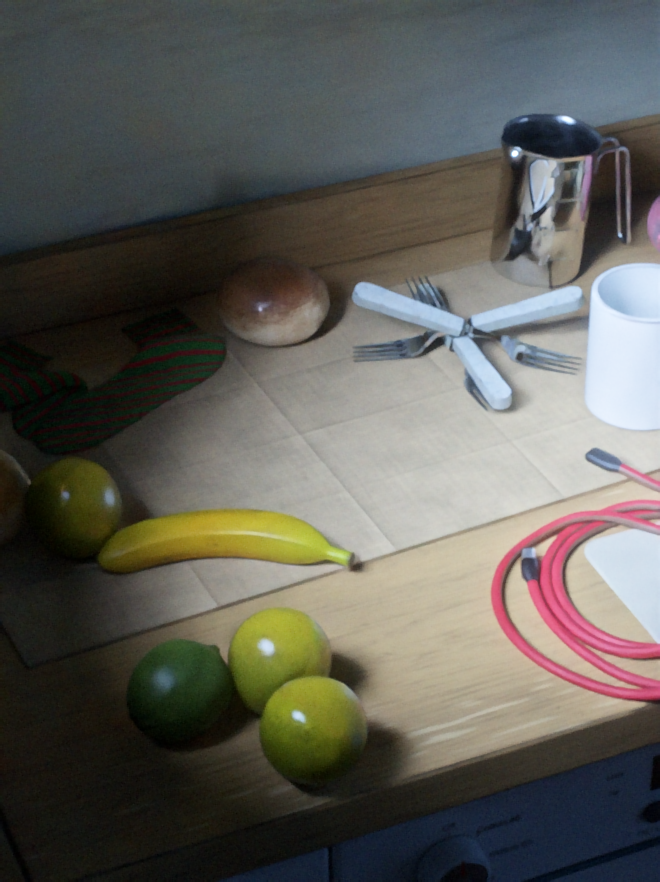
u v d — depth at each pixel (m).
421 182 1.959
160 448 1.745
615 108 2.026
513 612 1.588
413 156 1.967
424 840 1.572
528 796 1.590
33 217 1.850
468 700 1.514
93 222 1.875
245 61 1.850
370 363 1.837
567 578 1.617
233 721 1.500
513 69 1.959
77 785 1.452
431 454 1.735
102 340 1.876
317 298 1.844
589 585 1.611
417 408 1.785
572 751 1.503
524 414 1.777
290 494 1.695
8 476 1.629
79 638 1.564
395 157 1.960
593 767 1.602
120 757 1.473
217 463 1.728
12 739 1.488
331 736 1.406
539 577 1.619
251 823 1.424
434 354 1.847
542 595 1.602
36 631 1.570
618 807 1.637
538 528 1.665
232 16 1.823
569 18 1.954
